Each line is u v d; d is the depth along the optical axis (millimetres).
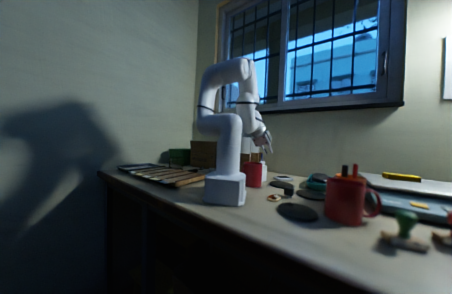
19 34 574
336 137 784
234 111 1174
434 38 591
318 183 622
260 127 671
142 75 987
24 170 607
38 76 624
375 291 187
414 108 626
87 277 796
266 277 578
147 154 1046
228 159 469
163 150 1148
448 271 218
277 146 958
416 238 274
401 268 224
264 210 411
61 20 668
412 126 630
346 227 338
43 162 651
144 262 563
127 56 906
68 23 687
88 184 786
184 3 1229
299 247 267
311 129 850
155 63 1056
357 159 736
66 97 700
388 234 286
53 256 687
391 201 417
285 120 931
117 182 629
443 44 578
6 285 575
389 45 693
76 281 758
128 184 582
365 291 190
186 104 1309
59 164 693
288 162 920
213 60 1256
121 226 929
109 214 819
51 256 681
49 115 658
